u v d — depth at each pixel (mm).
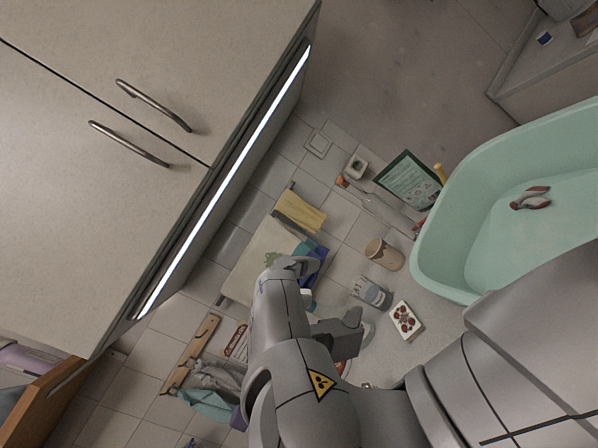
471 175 439
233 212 650
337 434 70
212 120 328
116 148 307
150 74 308
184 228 369
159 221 325
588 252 62
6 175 285
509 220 394
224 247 653
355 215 727
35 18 279
